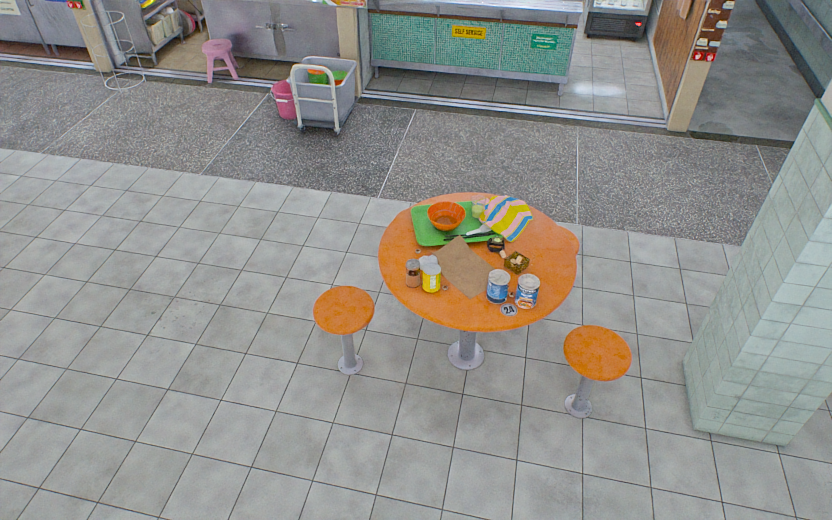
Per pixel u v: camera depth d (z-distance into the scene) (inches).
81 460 105.57
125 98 208.24
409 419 111.27
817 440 107.45
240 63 229.12
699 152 179.47
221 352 123.48
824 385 94.04
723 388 99.84
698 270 140.89
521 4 182.46
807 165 80.41
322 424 110.61
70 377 119.04
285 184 168.47
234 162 177.16
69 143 185.99
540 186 166.85
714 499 99.44
